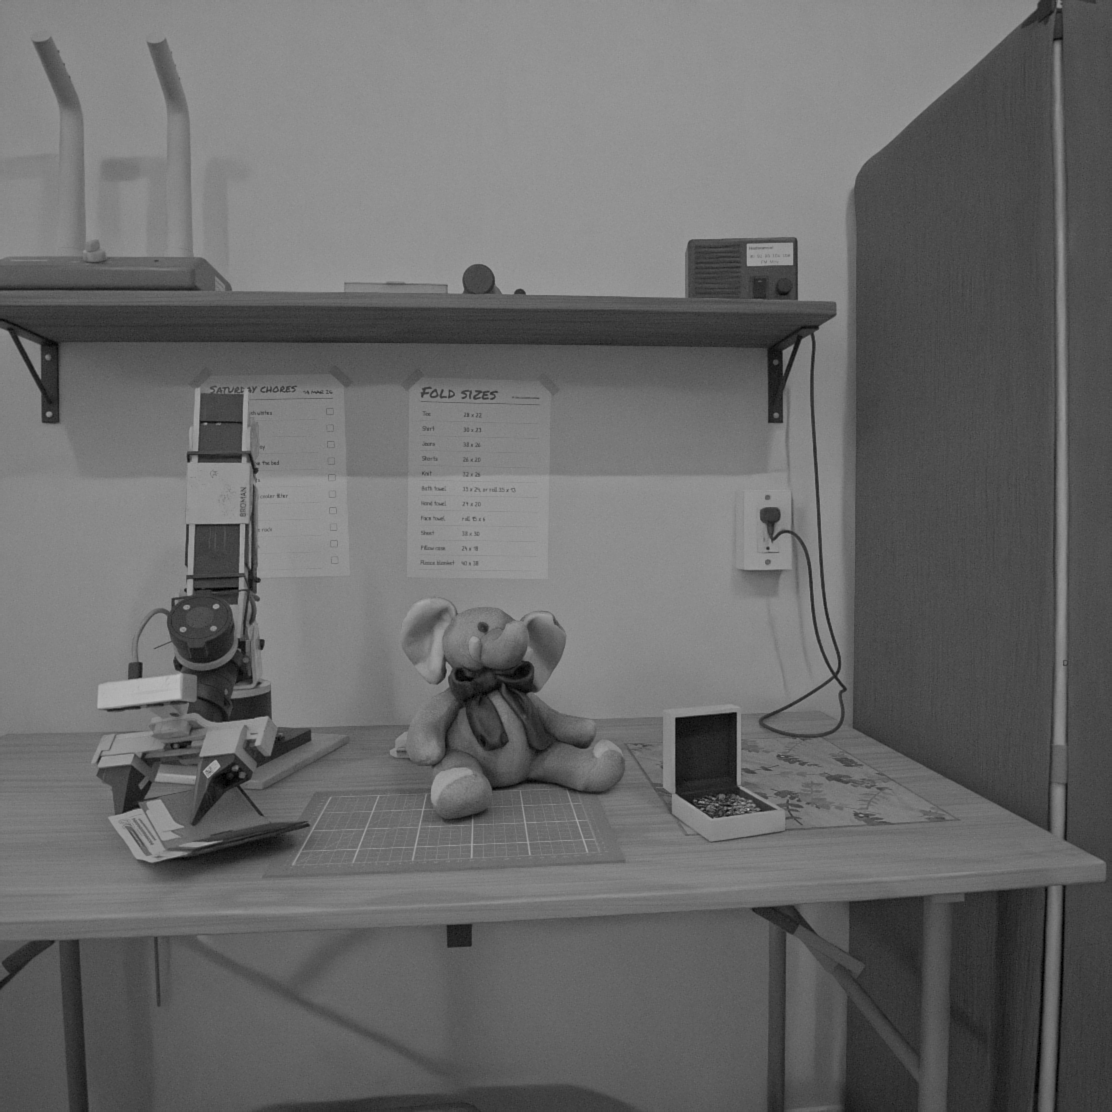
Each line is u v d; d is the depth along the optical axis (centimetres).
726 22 125.6
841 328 128.6
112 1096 120.8
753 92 126.3
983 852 70.5
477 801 78.3
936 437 105.2
